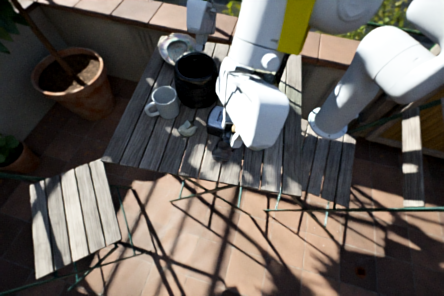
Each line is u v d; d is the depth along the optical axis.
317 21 0.246
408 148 0.709
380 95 1.202
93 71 1.333
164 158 0.618
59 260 0.711
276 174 0.604
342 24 0.242
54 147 1.428
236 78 0.310
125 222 1.111
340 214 1.273
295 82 0.776
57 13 1.344
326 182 0.869
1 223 1.195
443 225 1.259
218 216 1.246
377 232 1.229
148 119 0.682
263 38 0.255
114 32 1.348
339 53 1.131
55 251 0.724
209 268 1.120
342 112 0.570
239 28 0.270
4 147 1.201
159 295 1.058
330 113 0.599
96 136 1.477
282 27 0.250
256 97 0.251
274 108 0.257
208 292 1.070
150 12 1.258
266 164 0.618
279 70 0.589
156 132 0.659
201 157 0.623
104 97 1.412
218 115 0.649
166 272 1.106
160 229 1.204
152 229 1.202
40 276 0.689
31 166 1.308
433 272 1.141
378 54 0.425
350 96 0.522
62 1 1.286
